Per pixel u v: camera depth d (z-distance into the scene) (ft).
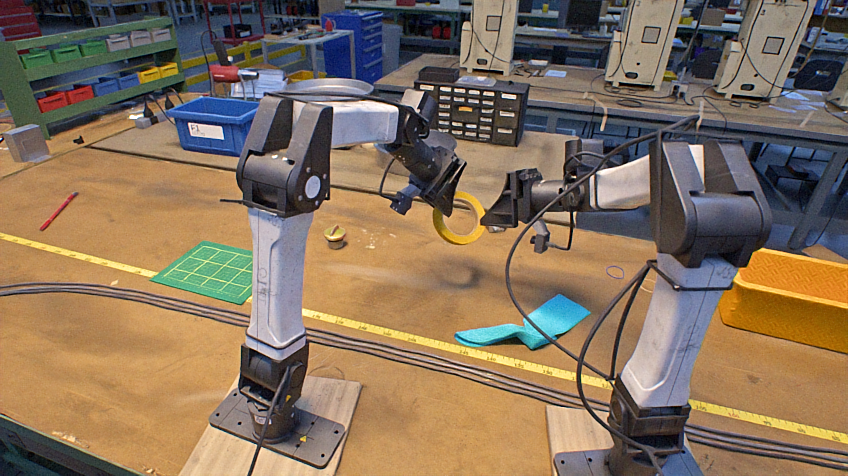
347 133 1.959
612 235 3.928
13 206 4.131
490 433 2.262
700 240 1.424
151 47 6.766
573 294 3.226
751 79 9.526
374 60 18.755
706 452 2.185
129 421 2.258
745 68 9.463
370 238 3.801
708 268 1.484
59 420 2.245
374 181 4.757
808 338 2.794
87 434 2.186
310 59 16.679
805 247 9.340
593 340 2.837
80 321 2.861
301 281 1.943
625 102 9.253
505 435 2.254
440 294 3.193
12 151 4.931
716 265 1.489
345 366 2.613
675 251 1.464
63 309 2.952
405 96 2.573
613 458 1.970
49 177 4.682
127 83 6.545
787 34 8.949
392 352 2.693
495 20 10.496
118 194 4.381
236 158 5.209
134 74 6.631
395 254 3.606
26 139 4.955
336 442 2.111
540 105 9.228
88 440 2.158
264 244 1.783
